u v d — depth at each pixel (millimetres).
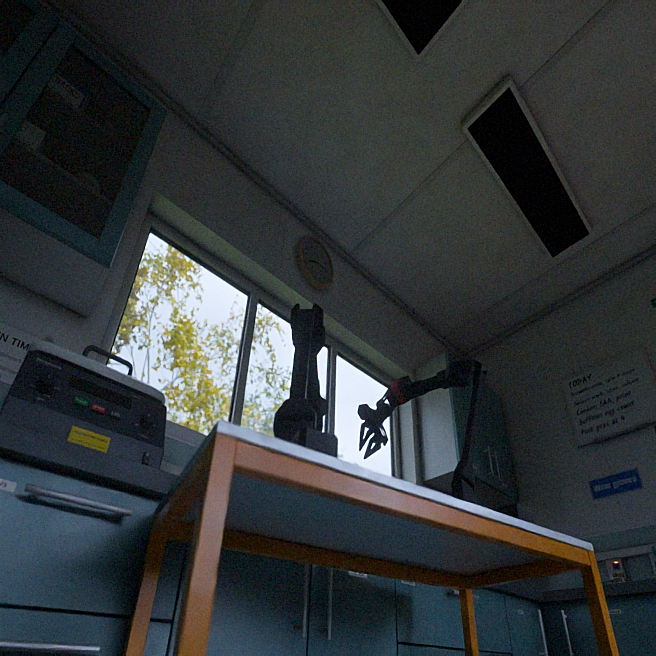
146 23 1867
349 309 2719
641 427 2516
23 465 782
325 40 1903
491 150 2232
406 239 2766
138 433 1017
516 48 1910
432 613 1502
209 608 479
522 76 1999
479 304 3236
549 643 2060
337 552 1095
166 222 2027
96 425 948
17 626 708
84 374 1018
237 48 1931
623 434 2584
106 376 1068
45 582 752
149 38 1911
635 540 2370
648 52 1910
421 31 1825
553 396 3011
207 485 530
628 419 2577
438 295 3168
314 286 2500
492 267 2940
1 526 733
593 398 2778
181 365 7400
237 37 1897
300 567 1155
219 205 2156
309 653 1092
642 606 1824
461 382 1358
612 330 2831
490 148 2224
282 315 2445
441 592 1578
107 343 1642
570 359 2998
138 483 883
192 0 1799
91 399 984
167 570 906
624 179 2400
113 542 849
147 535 899
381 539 997
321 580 1193
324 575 1206
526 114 2086
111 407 1011
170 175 1983
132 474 880
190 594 473
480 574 1290
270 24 1860
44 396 902
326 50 1933
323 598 1178
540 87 2035
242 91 2079
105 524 849
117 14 1843
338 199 2543
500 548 1044
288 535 985
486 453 2822
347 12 1820
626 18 1814
